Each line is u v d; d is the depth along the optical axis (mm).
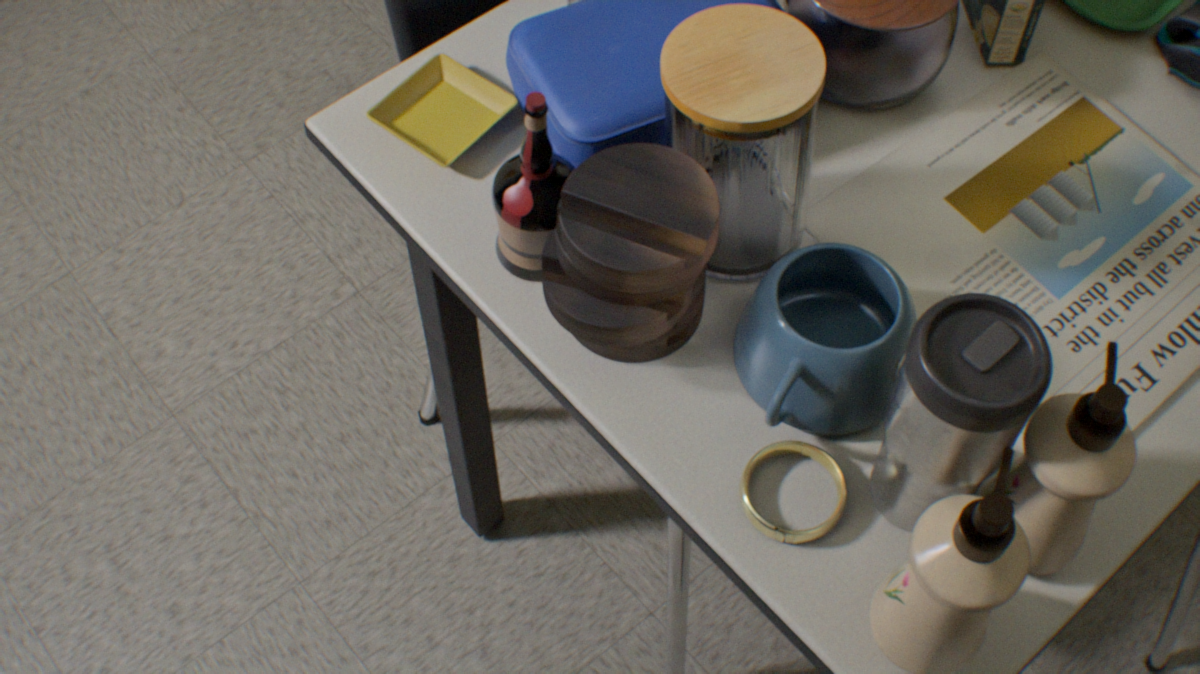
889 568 835
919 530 715
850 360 834
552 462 1701
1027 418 718
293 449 1710
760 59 835
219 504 1667
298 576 1615
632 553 1633
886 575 832
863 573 833
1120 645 1559
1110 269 955
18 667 1541
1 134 2008
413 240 981
